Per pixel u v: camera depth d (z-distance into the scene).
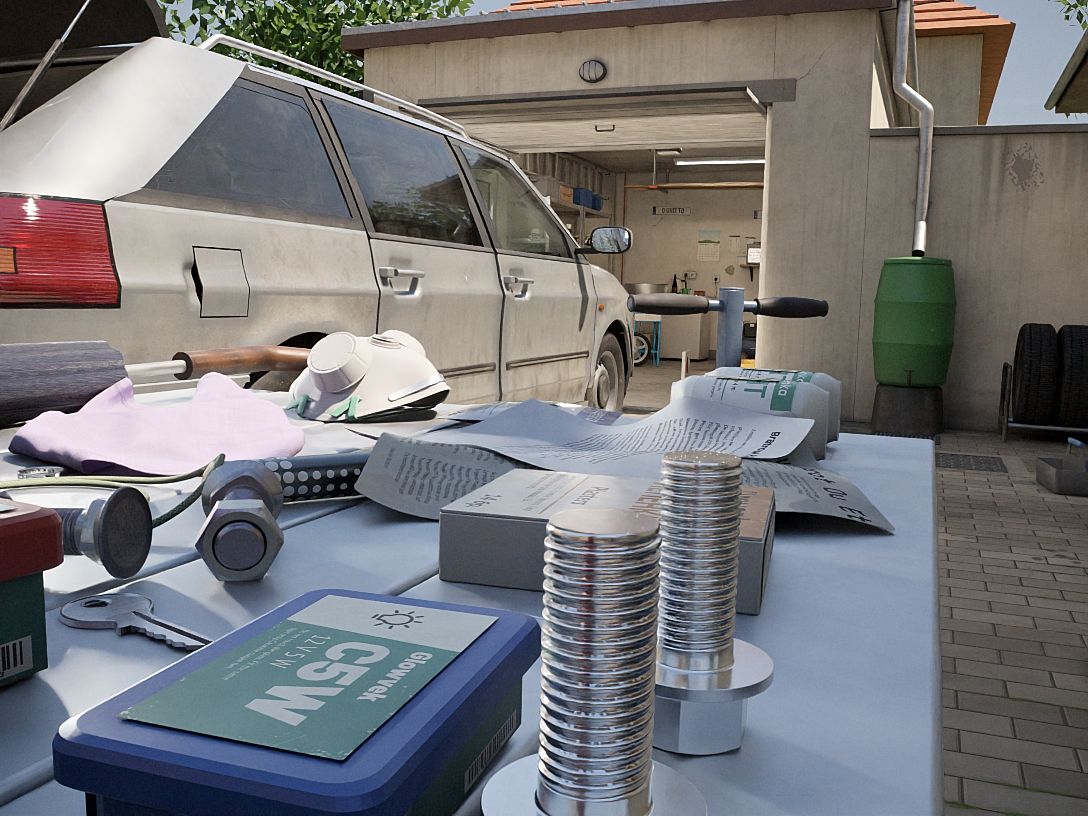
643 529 0.125
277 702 0.143
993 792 1.544
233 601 0.263
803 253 6.509
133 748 0.129
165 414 0.539
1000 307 6.082
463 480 0.400
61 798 0.158
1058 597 2.615
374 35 7.394
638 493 0.317
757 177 12.394
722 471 0.178
